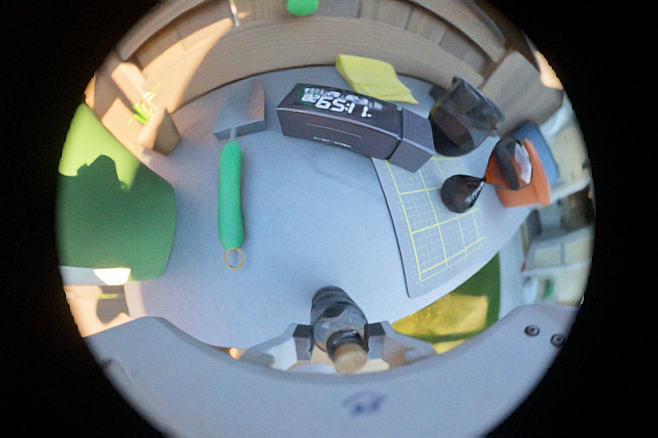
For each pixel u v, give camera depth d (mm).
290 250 155
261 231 158
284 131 181
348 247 159
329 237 161
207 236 151
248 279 144
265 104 208
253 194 167
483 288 964
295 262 152
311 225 162
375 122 140
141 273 88
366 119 141
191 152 179
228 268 145
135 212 77
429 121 149
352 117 140
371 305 145
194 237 149
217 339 119
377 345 58
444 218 171
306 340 61
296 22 137
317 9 123
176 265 137
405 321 908
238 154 147
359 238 162
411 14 103
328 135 169
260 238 156
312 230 161
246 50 173
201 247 147
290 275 148
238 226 136
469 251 162
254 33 138
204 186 166
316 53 228
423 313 908
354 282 150
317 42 197
